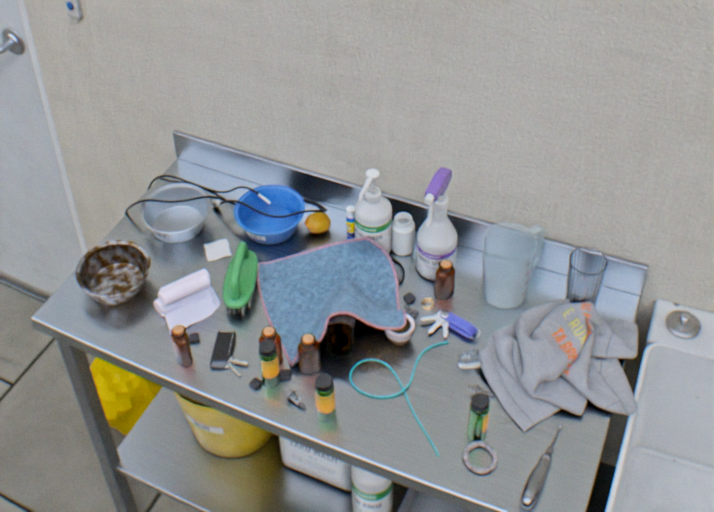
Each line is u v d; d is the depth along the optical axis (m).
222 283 1.793
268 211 1.967
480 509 1.372
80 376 1.816
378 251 1.805
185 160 2.124
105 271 1.821
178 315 1.694
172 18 1.928
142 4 1.948
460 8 1.598
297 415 1.522
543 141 1.658
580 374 1.526
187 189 1.975
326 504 1.926
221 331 1.674
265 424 1.521
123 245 1.829
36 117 2.358
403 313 1.651
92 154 2.303
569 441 1.453
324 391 1.464
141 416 2.136
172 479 1.986
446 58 1.664
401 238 1.817
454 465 1.427
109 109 2.179
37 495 2.244
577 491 1.372
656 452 1.735
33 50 2.206
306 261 1.834
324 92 1.838
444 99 1.712
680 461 1.715
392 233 1.831
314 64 1.813
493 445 1.456
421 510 1.902
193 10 1.889
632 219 1.654
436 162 1.798
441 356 1.621
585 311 1.594
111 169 2.298
